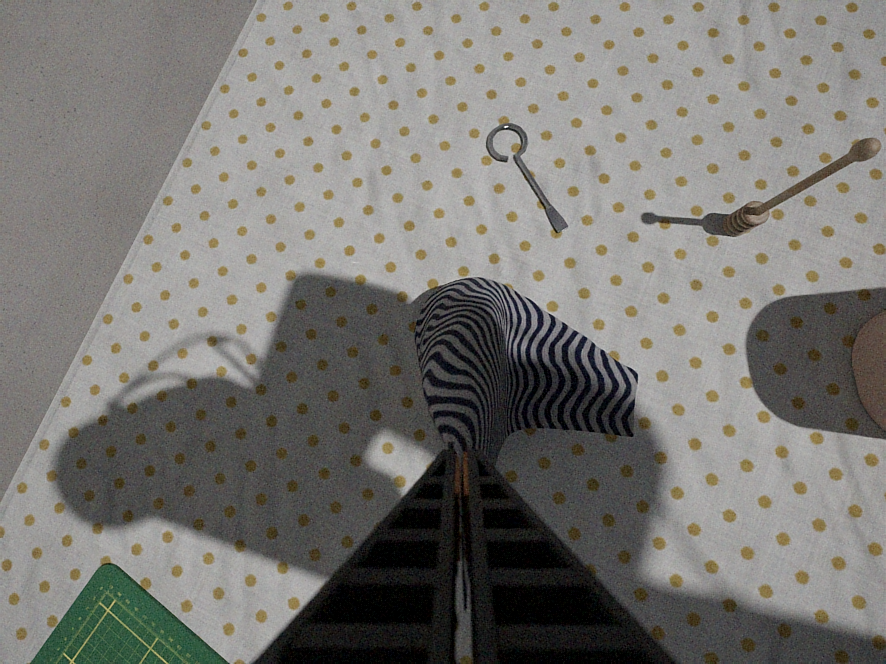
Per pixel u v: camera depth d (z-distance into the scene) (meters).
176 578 0.305
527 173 0.320
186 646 0.296
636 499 0.288
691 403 0.293
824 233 0.301
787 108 0.315
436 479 0.082
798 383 0.289
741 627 0.273
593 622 0.051
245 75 0.355
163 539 0.310
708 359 0.296
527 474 0.296
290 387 0.317
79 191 0.354
